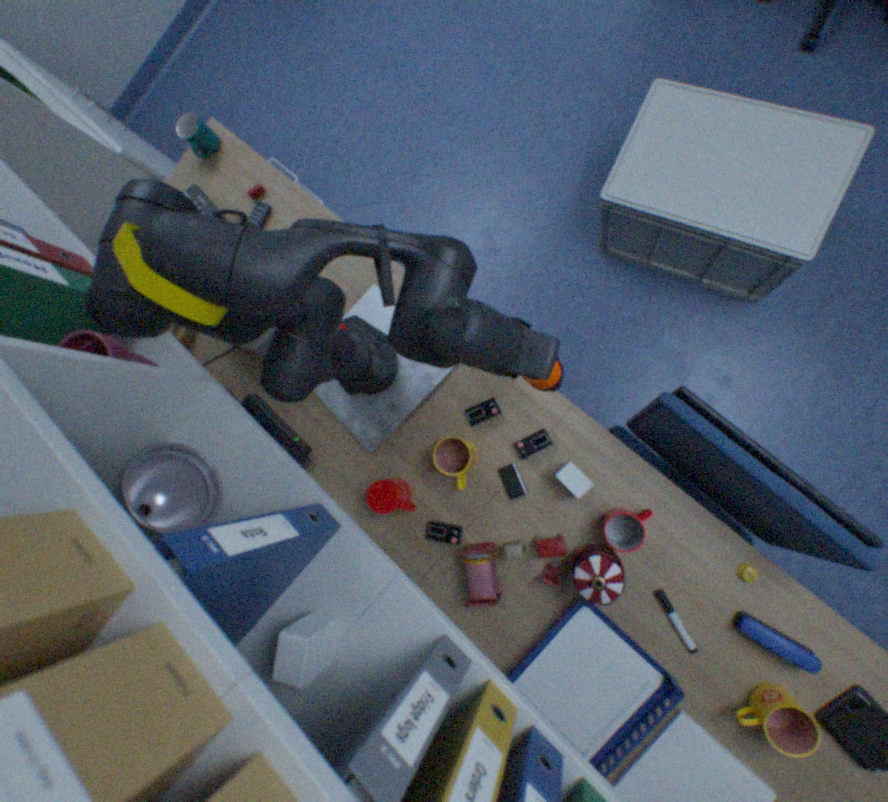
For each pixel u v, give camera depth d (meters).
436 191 2.132
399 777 0.442
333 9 2.374
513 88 2.087
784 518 0.883
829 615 0.988
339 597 0.768
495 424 1.205
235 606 0.654
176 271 0.596
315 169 2.307
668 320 1.830
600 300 1.902
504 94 2.095
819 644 0.987
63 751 0.299
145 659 0.383
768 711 0.918
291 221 1.421
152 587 0.428
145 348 0.919
